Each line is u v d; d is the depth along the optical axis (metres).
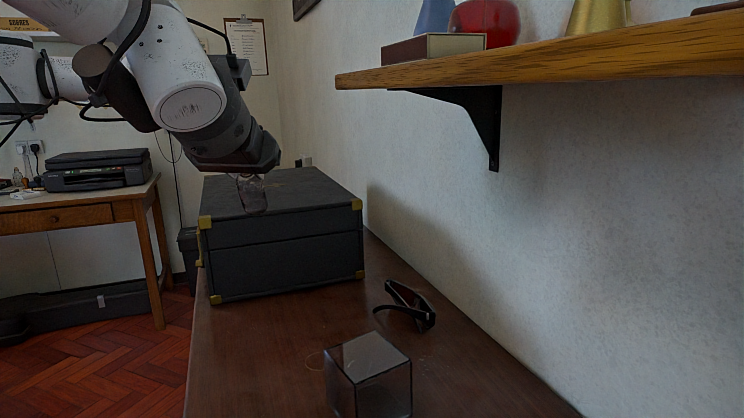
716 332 0.354
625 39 0.181
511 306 0.620
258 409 0.530
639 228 0.410
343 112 1.332
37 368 1.949
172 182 2.618
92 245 2.553
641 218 0.407
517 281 0.600
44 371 1.927
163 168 2.582
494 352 0.629
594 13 0.223
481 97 0.581
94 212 1.978
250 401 0.544
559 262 0.517
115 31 0.390
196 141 0.461
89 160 2.137
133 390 1.783
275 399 0.546
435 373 0.587
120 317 2.364
